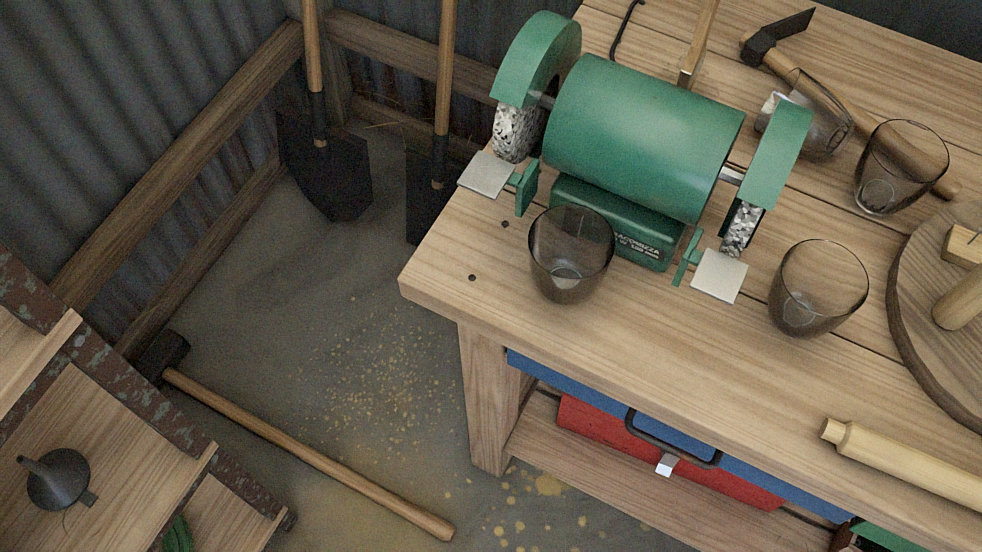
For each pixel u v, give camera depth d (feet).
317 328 5.934
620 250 2.853
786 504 4.607
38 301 2.275
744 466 3.044
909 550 2.925
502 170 2.601
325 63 6.144
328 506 5.294
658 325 2.767
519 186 2.591
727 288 2.385
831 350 2.715
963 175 3.074
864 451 2.442
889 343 2.728
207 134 5.340
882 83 3.310
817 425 2.586
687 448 3.180
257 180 6.312
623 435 4.516
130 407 2.982
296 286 6.108
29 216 4.441
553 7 4.877
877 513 2.483
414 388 5.699
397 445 5.497
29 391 2.394
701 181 2.378
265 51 5.682
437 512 5.272
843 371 2.677
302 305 6.028
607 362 2.701
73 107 4.439
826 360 2.698
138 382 2.917
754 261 2.891
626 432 4.454
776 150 2.245
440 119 5.062
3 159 4.134
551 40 2.443
